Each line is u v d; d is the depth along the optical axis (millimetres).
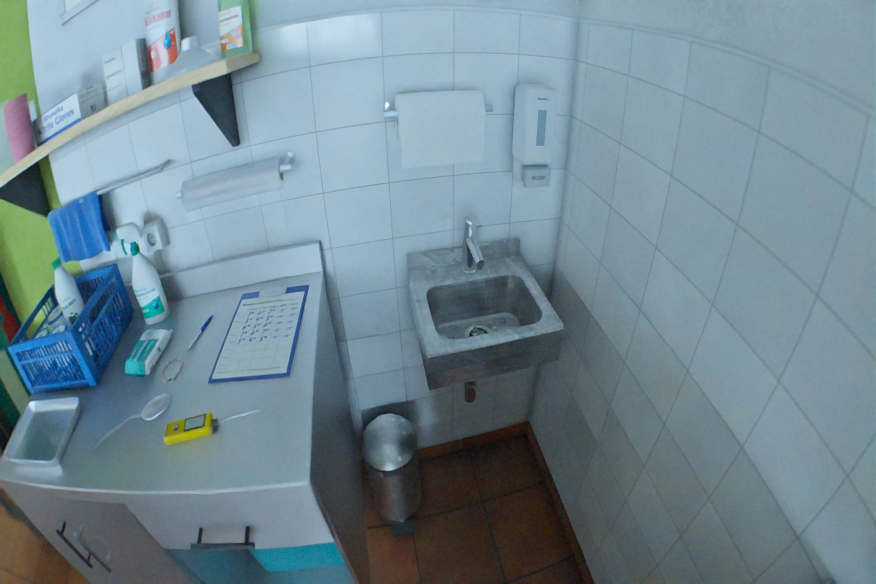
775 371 465
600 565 1107
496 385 1550
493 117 1015
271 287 1025
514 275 1164
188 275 956
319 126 904
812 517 357
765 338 487
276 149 897
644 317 846
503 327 1174
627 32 730
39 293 772
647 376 849
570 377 1277
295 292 998
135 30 604
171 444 606
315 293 1001
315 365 810
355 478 1242
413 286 1109
